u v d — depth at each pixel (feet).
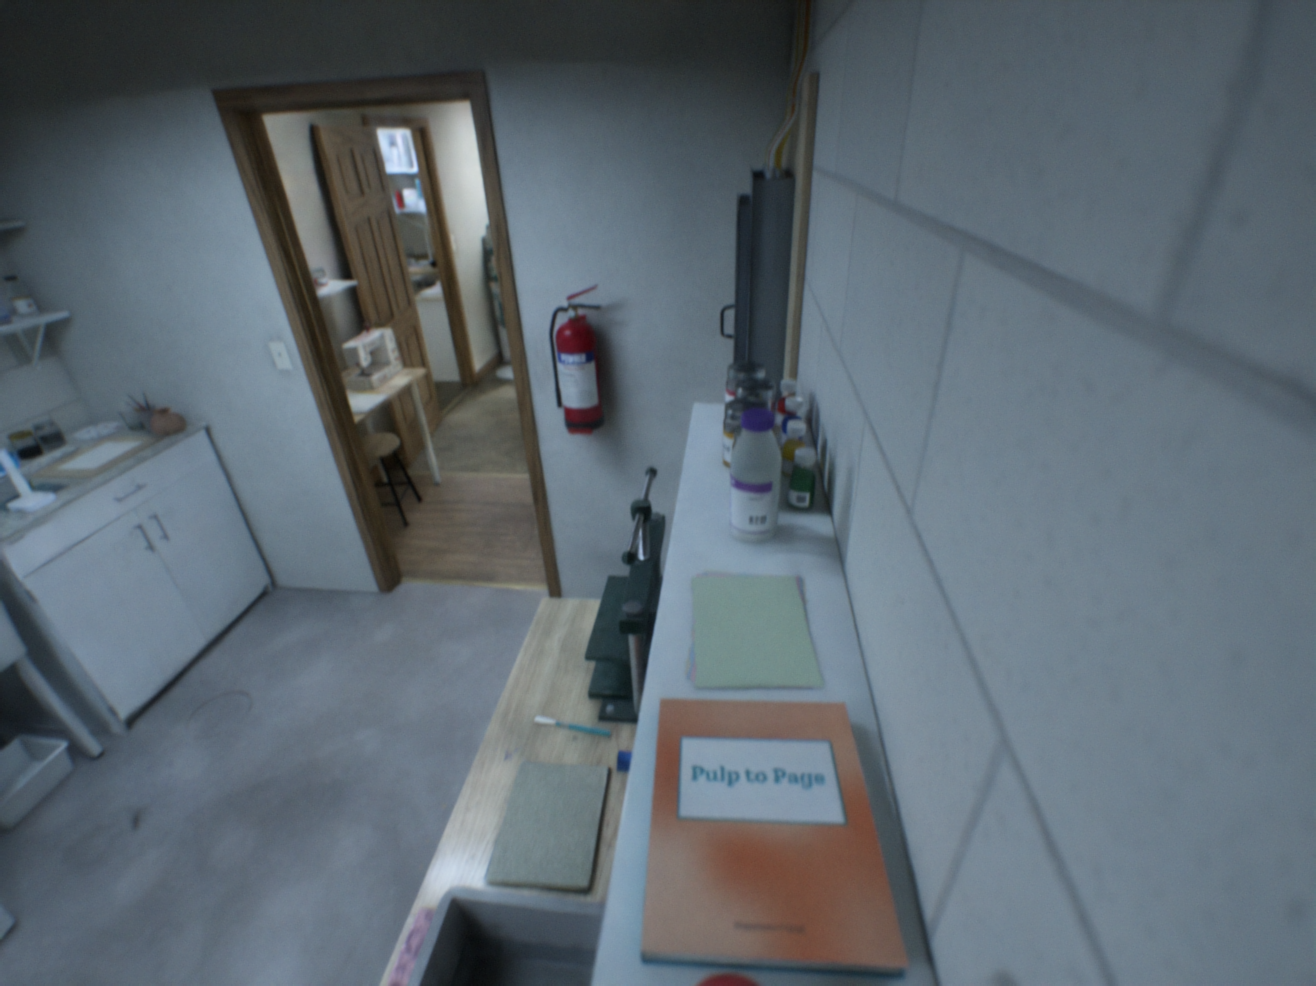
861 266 2.270
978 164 1.169
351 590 10.067
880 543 1.885
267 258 7.364
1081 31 0.819
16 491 7.096
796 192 4.262
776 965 1.313
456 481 13.164
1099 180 0.773
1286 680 0.495
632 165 6.429
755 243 4.597
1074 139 0.833
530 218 6.820
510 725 4.148
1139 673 0.676
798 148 4.182
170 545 8.196
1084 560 0.788
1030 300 0.950
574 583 9.425
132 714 7.722
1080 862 0.777
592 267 7.012
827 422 3.027
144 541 7.826
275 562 9.984
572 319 6.957
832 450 2.853
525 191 6.683
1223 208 0.572
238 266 7.506
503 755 3.946
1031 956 0.892
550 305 7.294
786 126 4.232
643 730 1.858
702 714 1.835
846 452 2.496
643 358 7.488
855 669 2.030
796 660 2.060
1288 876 0.485
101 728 7.713
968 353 1.202
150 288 7.795
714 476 3.201
